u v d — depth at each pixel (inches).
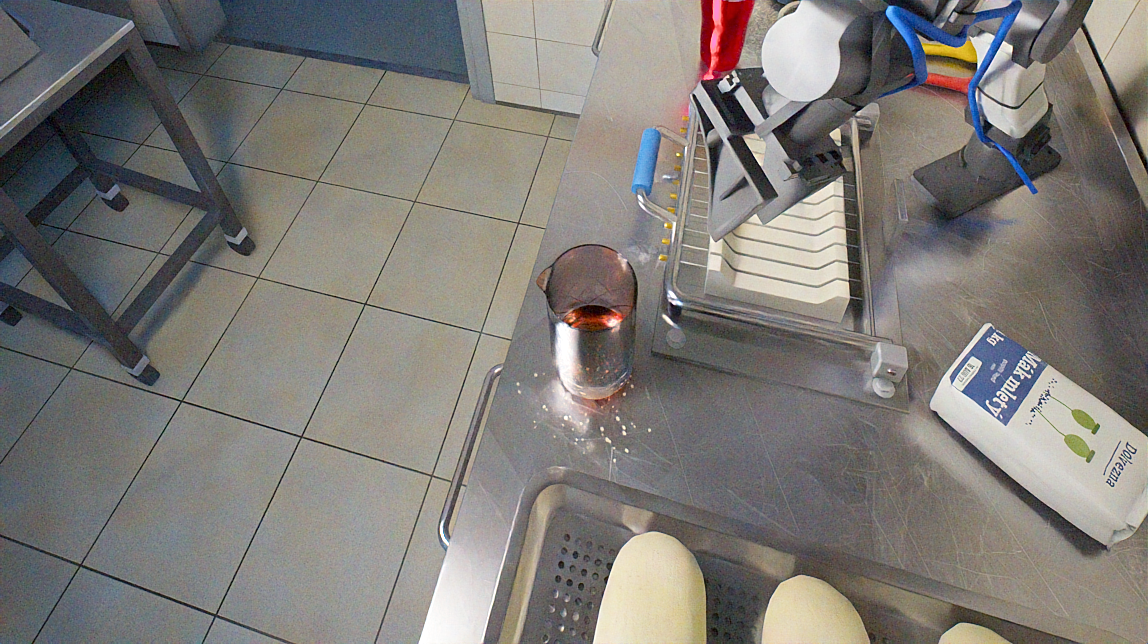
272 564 53.69
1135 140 34.40
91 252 74.89
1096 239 34.25
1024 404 26.34
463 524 26.31
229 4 106.58
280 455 59.40
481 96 88.60
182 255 65.09
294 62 96.30
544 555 25.38
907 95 41.78
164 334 67.76
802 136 21.45
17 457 59.96
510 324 67.33
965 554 25.10
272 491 57.39
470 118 87.43
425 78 93.05
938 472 27.05
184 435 60.84
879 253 33.84
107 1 91.12
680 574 22.91
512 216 76.46
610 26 47.45
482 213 76.88
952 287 32.67
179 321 68.71
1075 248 33.93
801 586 23.01
